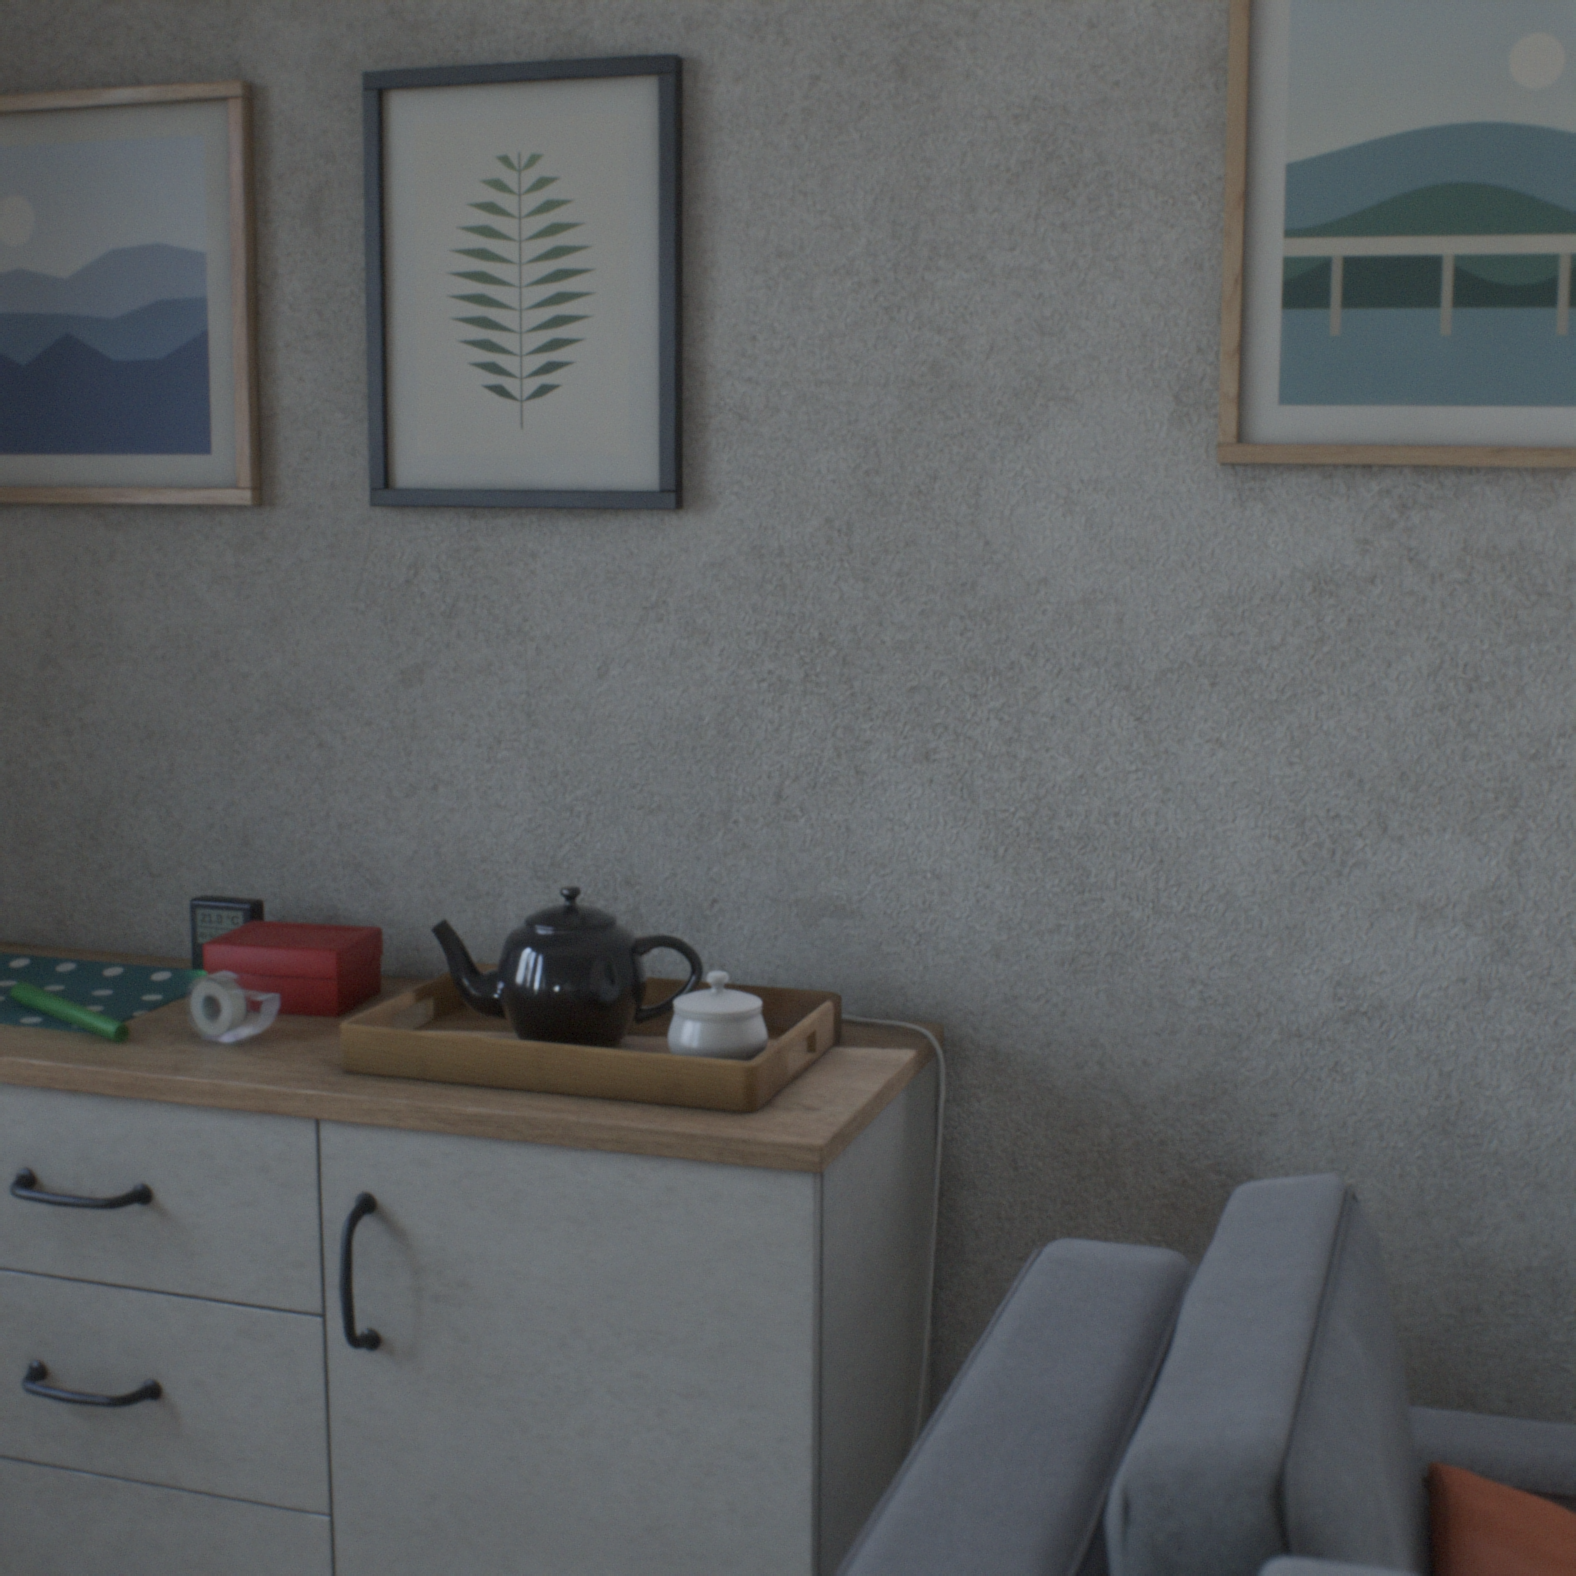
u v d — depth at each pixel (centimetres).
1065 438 210.2
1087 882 215.7
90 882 250.8
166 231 234.5
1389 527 202.4
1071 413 209.7
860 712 220.2
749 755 224.4
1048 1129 220.5
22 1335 210.8
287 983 221.3
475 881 235.9
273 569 237.9
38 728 250.0
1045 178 207.3
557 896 233.2
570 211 220.5
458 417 227.3
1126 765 212.9
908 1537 123.4
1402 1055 208.8
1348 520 203.4
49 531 245.9
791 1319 185.8
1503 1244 208.4
